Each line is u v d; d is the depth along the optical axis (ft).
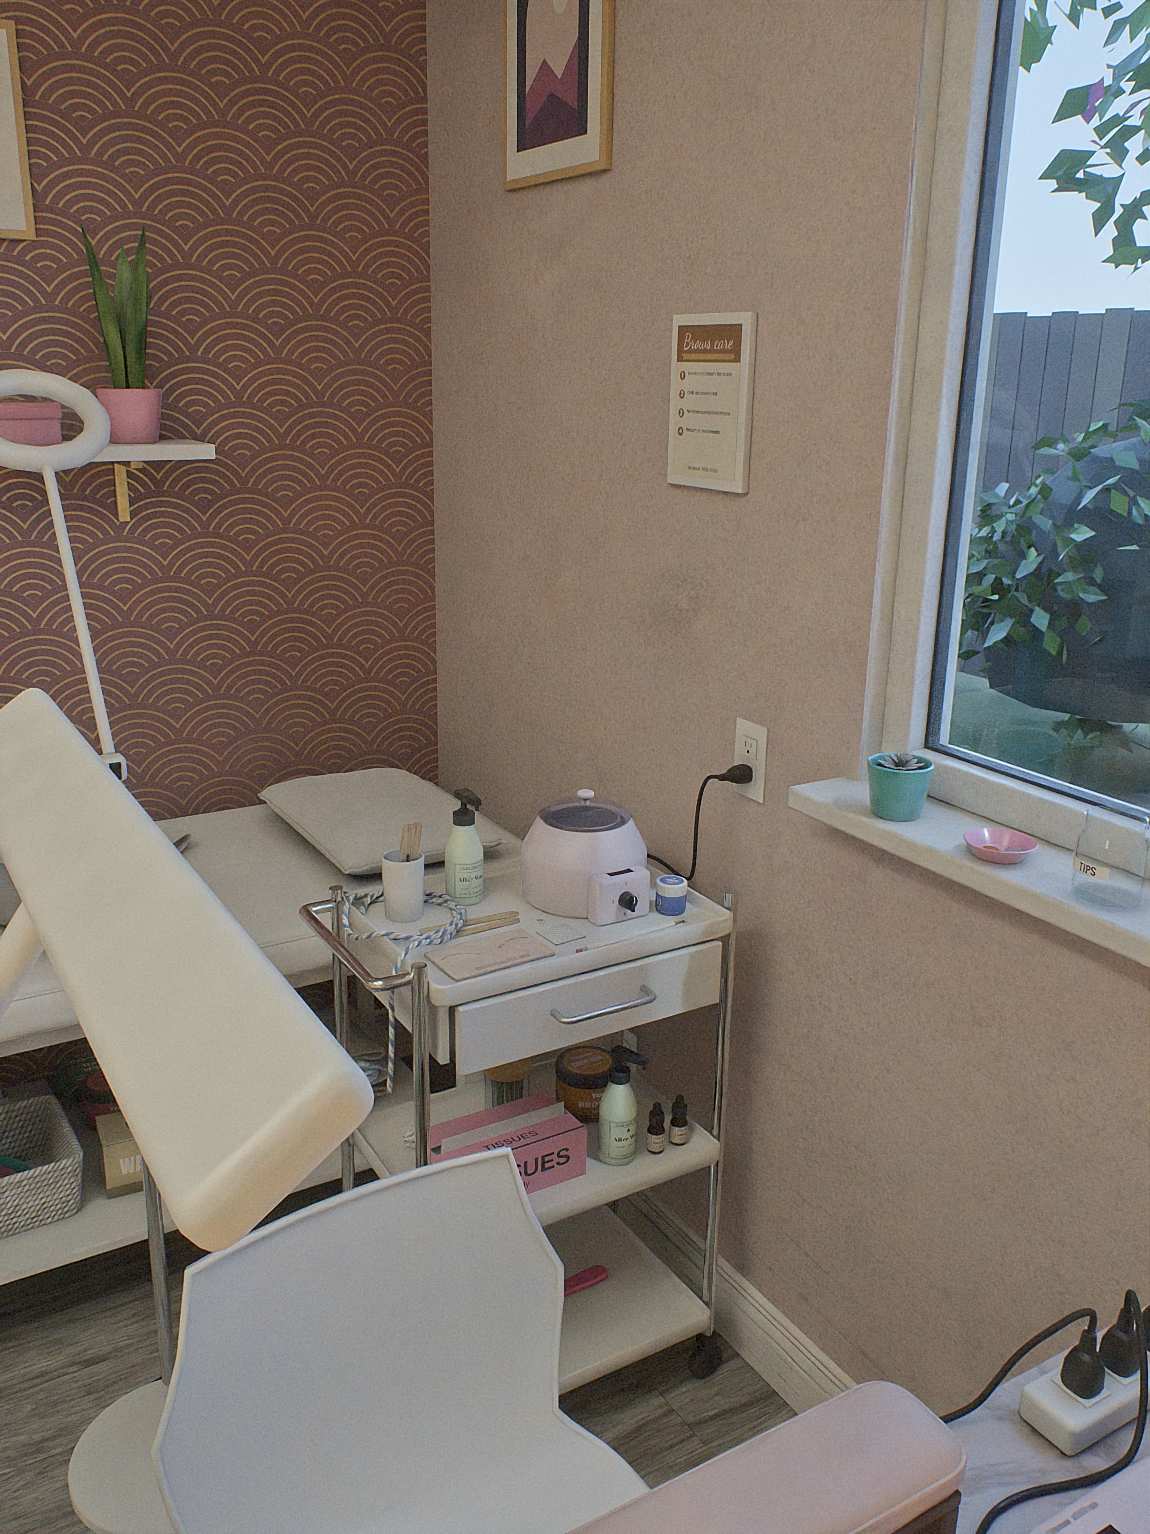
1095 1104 4.712
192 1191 0.897
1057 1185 4.920
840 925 5.793
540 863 5.958
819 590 5.603
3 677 7.678
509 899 6.177
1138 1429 3.186
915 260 4.978
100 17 7.051
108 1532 5.776
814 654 5.689
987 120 4.762
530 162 7.048
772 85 5.418
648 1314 6.611
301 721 8.732
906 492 5.234
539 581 7.712
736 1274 6.892
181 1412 3.644
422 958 5.550
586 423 7.023
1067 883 4.481
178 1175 0.916
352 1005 9.137
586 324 6.887
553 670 7.716
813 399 5.469
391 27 7.856
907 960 5.453
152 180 7.394
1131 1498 2.859
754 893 6.310
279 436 8.152
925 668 5.357
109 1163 6.922
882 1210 5.817
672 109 6.011
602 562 7.080
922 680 5.366
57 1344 6.925
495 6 7.231
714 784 6.470
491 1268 4.248
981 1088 5.189
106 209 7.311
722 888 6.535
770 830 6.132
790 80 5.323
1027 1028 4.939
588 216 6.729
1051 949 4.787
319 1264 3.931
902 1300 5.785
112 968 1.186
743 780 6.130
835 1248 6.151
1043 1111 4.928
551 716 7.816
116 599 7.897
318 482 8.361
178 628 8.139
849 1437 2.674
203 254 7.639
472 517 8.350
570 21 6.535
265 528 8.260
